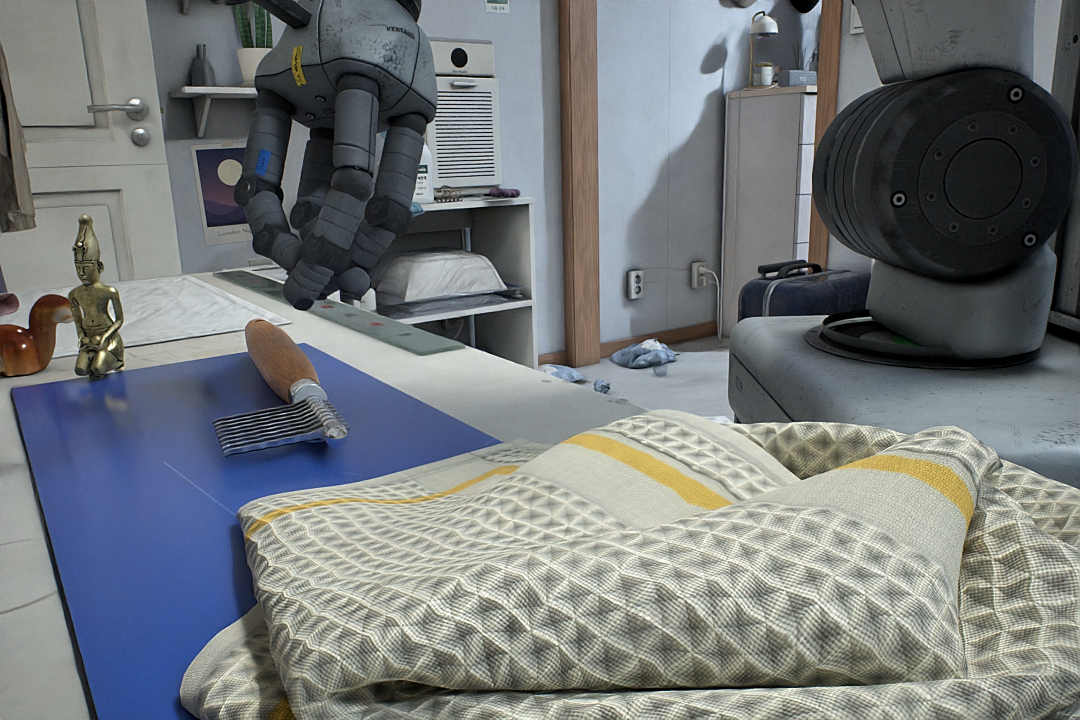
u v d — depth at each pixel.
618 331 3.531
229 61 2.433
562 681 0.160
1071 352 0.493
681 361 3.418
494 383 0.477
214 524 0.296
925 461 0.191
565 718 0.153
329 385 0.471
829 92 2.181
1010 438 0.362
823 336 0.549
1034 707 0.149
